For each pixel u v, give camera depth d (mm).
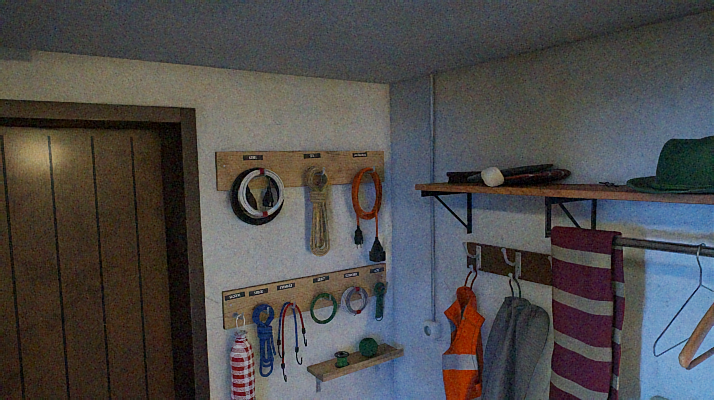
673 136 1187
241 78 1682
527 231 1550
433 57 1543
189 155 1583
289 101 1795
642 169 1251
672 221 1202
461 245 1788
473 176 1441
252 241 1740
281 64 1598
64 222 1639
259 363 1783
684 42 1154
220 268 1676
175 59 1488
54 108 1358
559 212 1453
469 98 1709
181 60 1504
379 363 1956
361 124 1993
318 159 1859
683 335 1199
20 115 1313
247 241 1729
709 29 1111
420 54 1495
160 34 1203
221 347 1694
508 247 1615
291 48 1380
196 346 1632
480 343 1672
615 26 1224
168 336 1862
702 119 1135
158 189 1810
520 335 1531
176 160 1635
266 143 1751
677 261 1199
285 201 1809
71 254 1657
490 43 1374
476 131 1693
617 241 1077
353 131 1972
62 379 1662
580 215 1399
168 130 1694
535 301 1543
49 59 1353
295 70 1706
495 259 1640
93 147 1676
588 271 1122
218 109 1641
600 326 1110
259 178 1721
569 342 1177
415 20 1133
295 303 1752
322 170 1810
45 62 1348
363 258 2038
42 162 1593
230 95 1663
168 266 1828
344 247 1978
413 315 2039
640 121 1247
